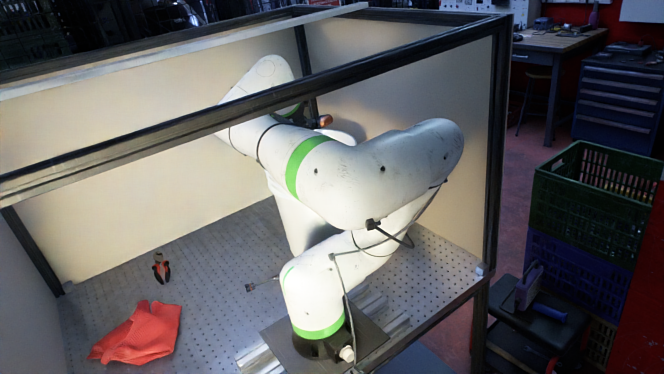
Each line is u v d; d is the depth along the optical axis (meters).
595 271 1.687
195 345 1.172
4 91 0.843
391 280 1.289
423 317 1.150
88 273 1.490
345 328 1.044
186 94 1.478
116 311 1.333
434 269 1.305
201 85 1.498
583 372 1.865
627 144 3.310
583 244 1.676
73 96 1.284
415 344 1.837
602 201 1.546
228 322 1.230
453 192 1.299
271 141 0.749
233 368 1.090
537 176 1.721
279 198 1.308
